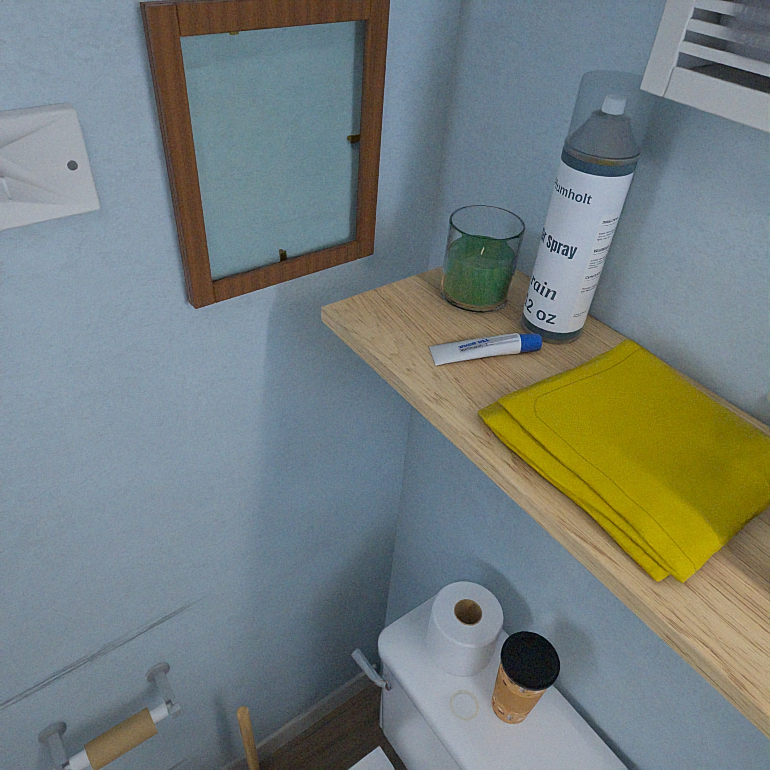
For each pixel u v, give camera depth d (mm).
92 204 570
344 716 1687
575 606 920
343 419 1008
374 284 875
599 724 976
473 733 949
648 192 598
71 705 1010
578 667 968
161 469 834
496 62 690
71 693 992
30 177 528
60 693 976
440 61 730
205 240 651
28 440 691
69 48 510
